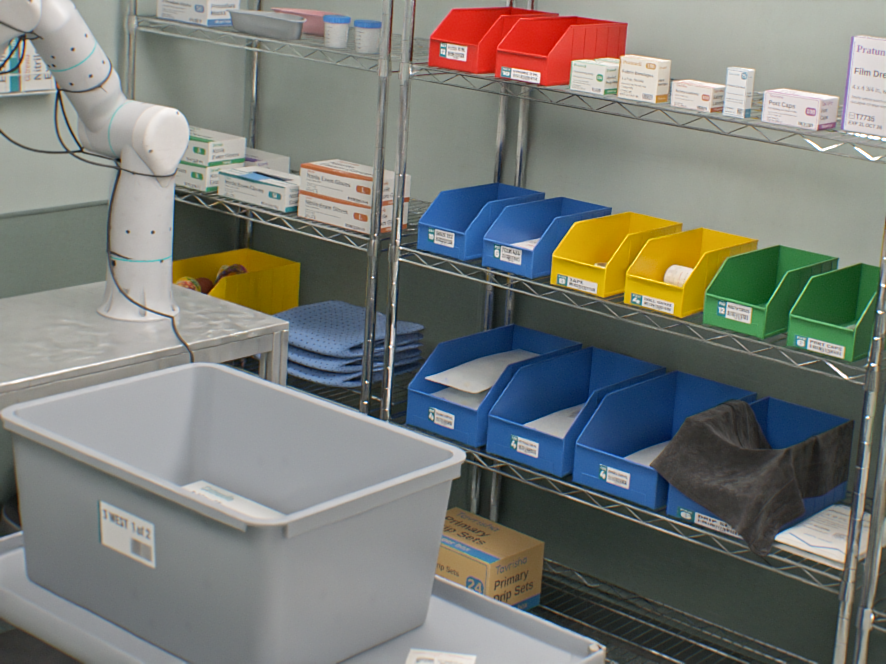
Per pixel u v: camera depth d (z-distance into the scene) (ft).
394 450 7.554
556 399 12.839
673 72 12.605
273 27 13.284
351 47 13.012
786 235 12.160
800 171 12.028
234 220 15.774
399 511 7.044
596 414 11.863
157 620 6.979
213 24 13.798
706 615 12.982
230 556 6.586
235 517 6.457
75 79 10.393
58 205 14.177
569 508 13.713
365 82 14.597
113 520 7.041
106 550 7.117
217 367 8.274
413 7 12.155
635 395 12.219
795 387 12.256
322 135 15.001
